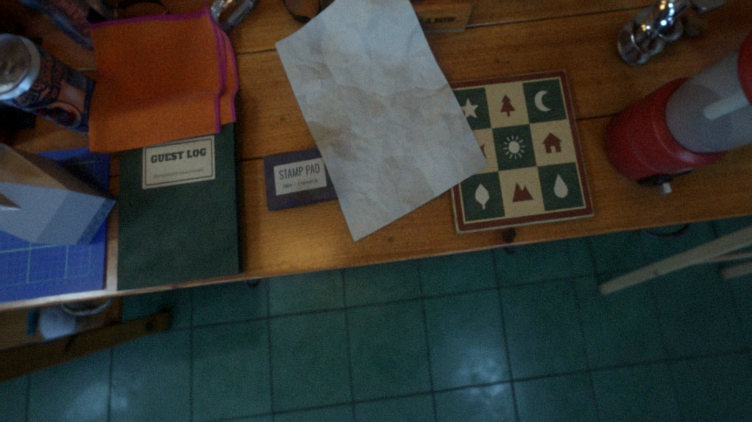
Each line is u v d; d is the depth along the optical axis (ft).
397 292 4.099
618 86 1.516
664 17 1.314
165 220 1.346
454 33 1.560
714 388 3.919
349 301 4.080
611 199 1.428
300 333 4.017
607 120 1.488
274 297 4.087
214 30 1.531
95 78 1.521
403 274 4.135
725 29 1.563
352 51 1.532
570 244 4.197
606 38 1.556
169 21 1.528
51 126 1.482
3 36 1.151
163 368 3.948
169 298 4.083
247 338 4.006
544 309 4.065
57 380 3.927
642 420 3.860
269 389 3.911
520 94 1.476
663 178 1.302
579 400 3.894
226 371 3.943
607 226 1.409
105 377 3.932
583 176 1.414
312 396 3.899
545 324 4.036
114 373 3.939
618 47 1.506
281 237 1.400
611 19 1.573
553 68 1.531
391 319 4.046
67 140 1.471
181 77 1.505
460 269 4.146
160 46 1.528
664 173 1.295
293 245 1.395
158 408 3.876
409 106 1.495
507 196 1.399
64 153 1.451
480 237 1.401
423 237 1.401
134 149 1.396
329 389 3.912
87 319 3.275
